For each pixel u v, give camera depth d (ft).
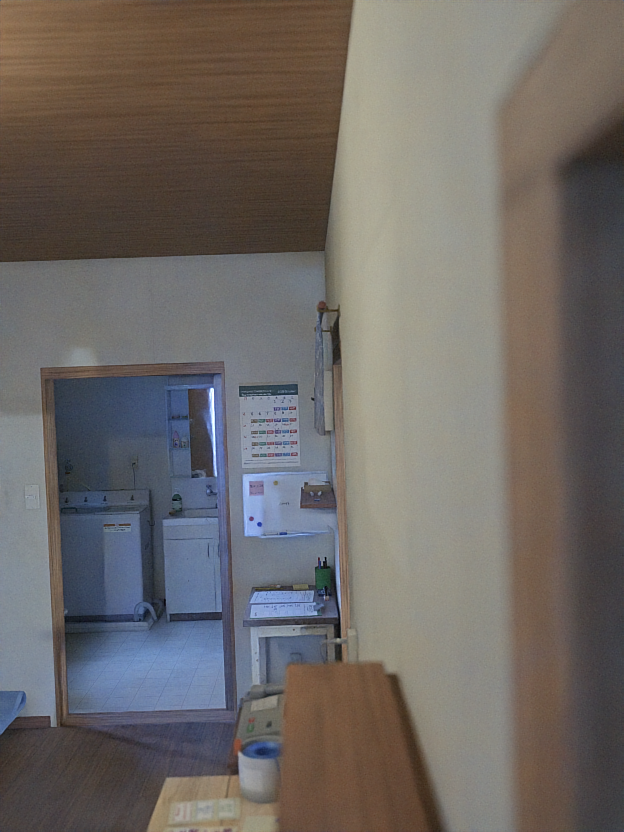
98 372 14.006
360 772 2.631
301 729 2.978
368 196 4.399
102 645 18.749
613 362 1.172
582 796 1.194
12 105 6.482
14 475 14.067
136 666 17.225
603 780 1.193
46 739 13.708
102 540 20.183
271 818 6.202
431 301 2.331
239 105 6.663
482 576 1.754
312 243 13.169
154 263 13.941
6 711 13.515
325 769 2.660
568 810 1.199
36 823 11.016
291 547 14.114
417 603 2.890
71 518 20.153
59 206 9.991
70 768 12.610
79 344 13.989
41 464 14.061
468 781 2.005
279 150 7.962
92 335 13.984
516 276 1.387
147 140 7.502
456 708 2.144
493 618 1.660
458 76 1.827
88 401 21.837
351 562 7.896
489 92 1.536
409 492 3.013
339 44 5.542
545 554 1.271
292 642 14.172
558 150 1.138
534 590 1.342
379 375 4.104
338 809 2.405
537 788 1.365
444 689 2.338
